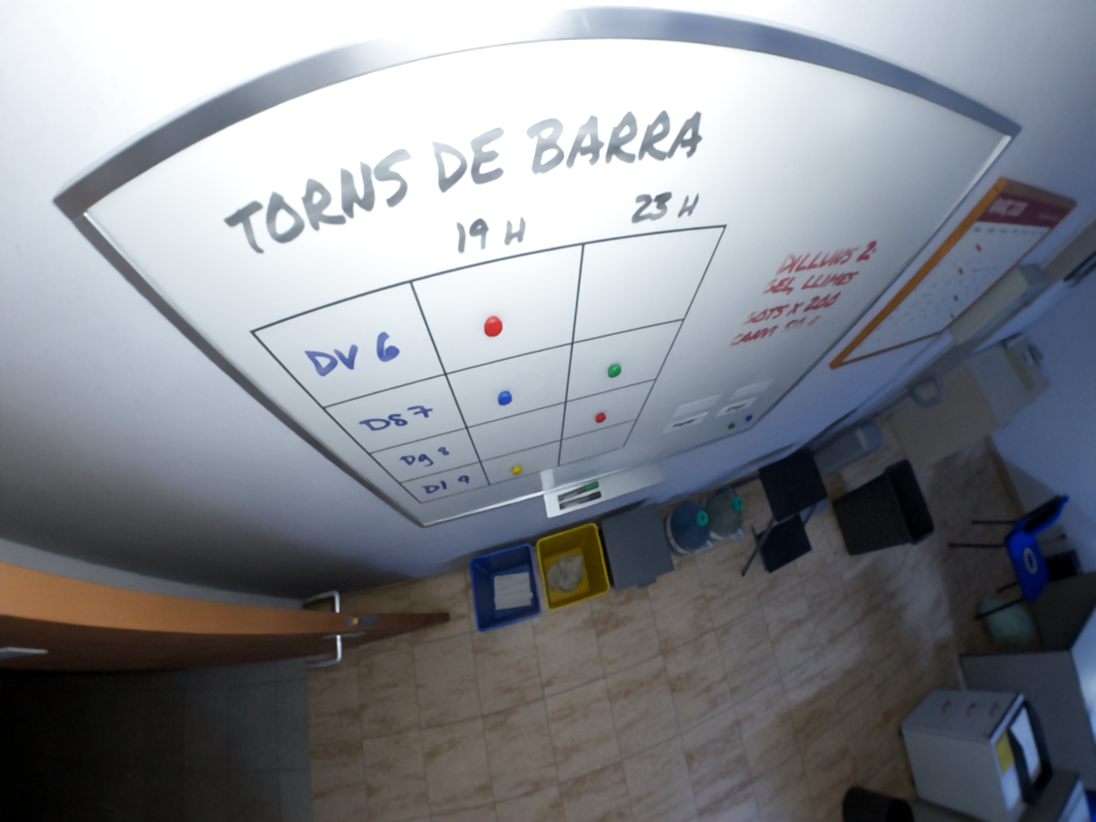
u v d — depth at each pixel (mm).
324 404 399
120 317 217
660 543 1462
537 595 1413
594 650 1663
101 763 1170
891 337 774
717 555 1845
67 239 152
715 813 1335
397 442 525
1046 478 1593
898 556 1790
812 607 1706
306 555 940
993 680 1236
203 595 987
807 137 264
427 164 224
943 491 1955
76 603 204
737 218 334
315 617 640
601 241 322
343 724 1479
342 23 151
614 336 455
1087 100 215
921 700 1429
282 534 751
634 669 1624
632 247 338
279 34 142
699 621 1709
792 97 232
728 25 183
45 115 100
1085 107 225
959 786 967
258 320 274
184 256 202
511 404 527
